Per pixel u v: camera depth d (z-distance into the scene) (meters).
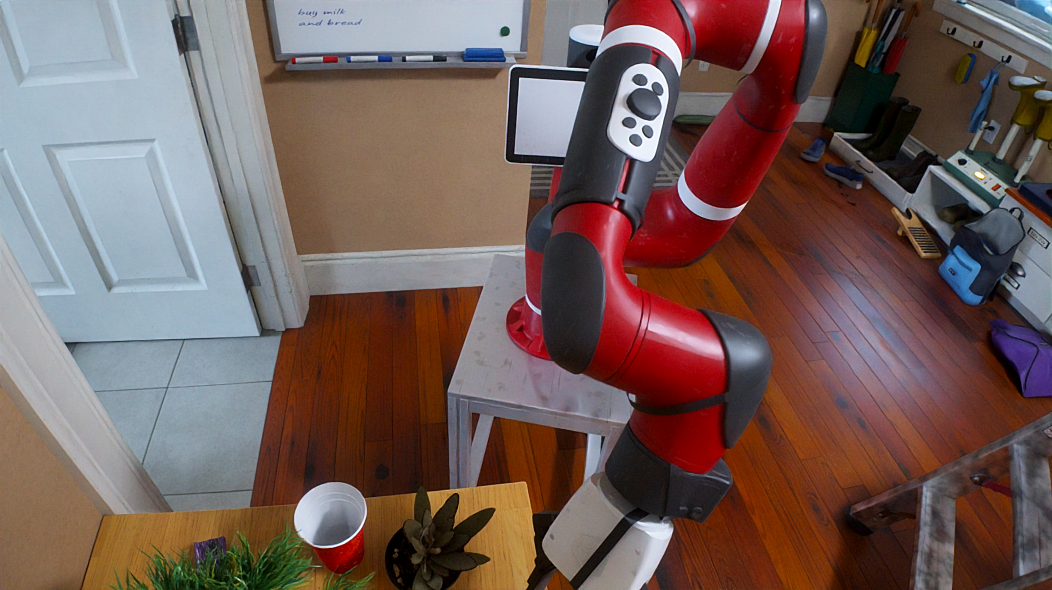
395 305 2.170
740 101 0.689
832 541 1.529
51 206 1.555
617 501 0.512
